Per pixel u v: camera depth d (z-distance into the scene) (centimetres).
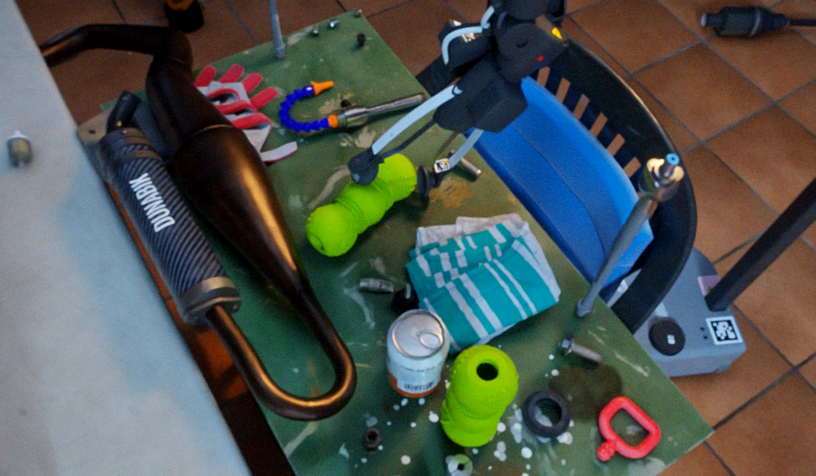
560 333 81.3
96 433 66.9
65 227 78.8
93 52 197.6
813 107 199.7
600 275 74.0
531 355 79.7
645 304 86.2
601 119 193.5
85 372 70.0
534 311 78.8
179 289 67.8
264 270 76.6
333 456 72.6
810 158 189.5
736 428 148.6
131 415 68.0
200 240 71.2
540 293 78.9
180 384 69.8
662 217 85.2
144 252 164.3
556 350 80.2
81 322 72.8
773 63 208.5
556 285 81.6
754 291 166.6
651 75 203.5
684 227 82.4
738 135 192.7
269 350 78.5
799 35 215.6
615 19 215.6
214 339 153.6
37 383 69.2
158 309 74.1
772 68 207.3
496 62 71.0
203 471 65.5
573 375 78.6
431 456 73.1
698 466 144.0
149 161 75.9
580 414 76.3
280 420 74.4
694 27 215.3
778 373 155.8
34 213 79.6
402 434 74.2
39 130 85.9
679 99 198.9
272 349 78.6
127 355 71.2
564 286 84.7
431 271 81.7
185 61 94.2
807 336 161.0
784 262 171.4
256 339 79.1
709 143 190.6
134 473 65.1
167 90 87.3
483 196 91.2
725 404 151.3
